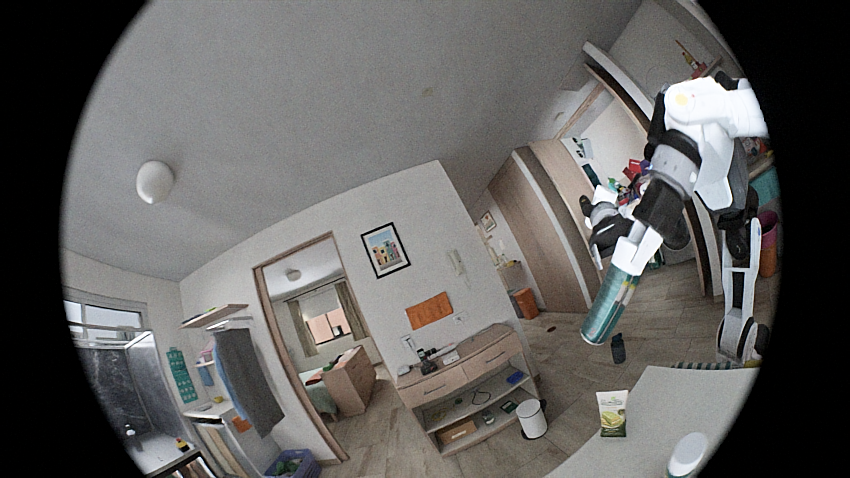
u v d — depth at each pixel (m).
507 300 1.640
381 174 1.802
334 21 0.479
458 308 1.592
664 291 1.080
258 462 0.643
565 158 2.314
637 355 0.821
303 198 1.558
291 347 4.083
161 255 0.844
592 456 0.173
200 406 0.758
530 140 2.303
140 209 0.442
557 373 1.373
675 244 1.139
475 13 0.609
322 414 2.224
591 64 1.044
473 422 1.112
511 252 3.433
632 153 1.777
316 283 4.542
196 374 1.001
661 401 0.145
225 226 1.236
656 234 0.156
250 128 0.738
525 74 1.143
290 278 3.003
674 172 0.117
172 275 1.136
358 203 1.763
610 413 0.204
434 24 0.649
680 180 0.111
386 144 1.450
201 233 1.085
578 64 1.053
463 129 1.639
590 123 2.236
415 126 1.388
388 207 1.776
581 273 2.004
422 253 1.691
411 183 1.860
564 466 0.198
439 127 1.502
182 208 0.768
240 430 0.731
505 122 1.737
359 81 0.851
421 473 0.843
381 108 1.100
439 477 0.764
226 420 0.701
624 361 0.890
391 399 2.323
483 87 1.204
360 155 1.435
